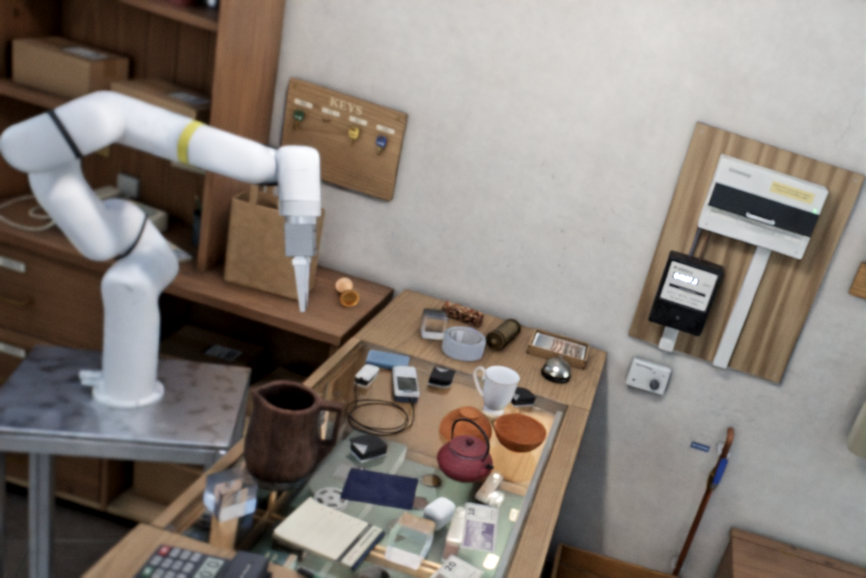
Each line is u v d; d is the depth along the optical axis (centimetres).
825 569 250.8
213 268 217.9
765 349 233.2
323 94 218.3
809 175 213.6
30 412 154.5
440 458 161.7
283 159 149.8
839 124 209.7
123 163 233.1
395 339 207.6
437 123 220.3
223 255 221.2
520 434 181.9
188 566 117.8
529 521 157.5
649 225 224.9
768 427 244.5
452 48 212.5
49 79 205.0
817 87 206.9
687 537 256.4
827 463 247.1
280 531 134.5
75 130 135.3
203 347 233.7
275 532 134.6
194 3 202.8
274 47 213.7
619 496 259.2
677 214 221.1
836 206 215.9
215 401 174.1
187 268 213.7
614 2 204.3
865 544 256.5
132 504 239.5
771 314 229.1
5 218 209.5
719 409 244.0
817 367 235.6
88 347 216.5
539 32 208.8
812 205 210.7
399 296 231.1
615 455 253.7
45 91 206.4
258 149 144.4
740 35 204.1
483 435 160.6
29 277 209.6
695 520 253.3
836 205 215.8
